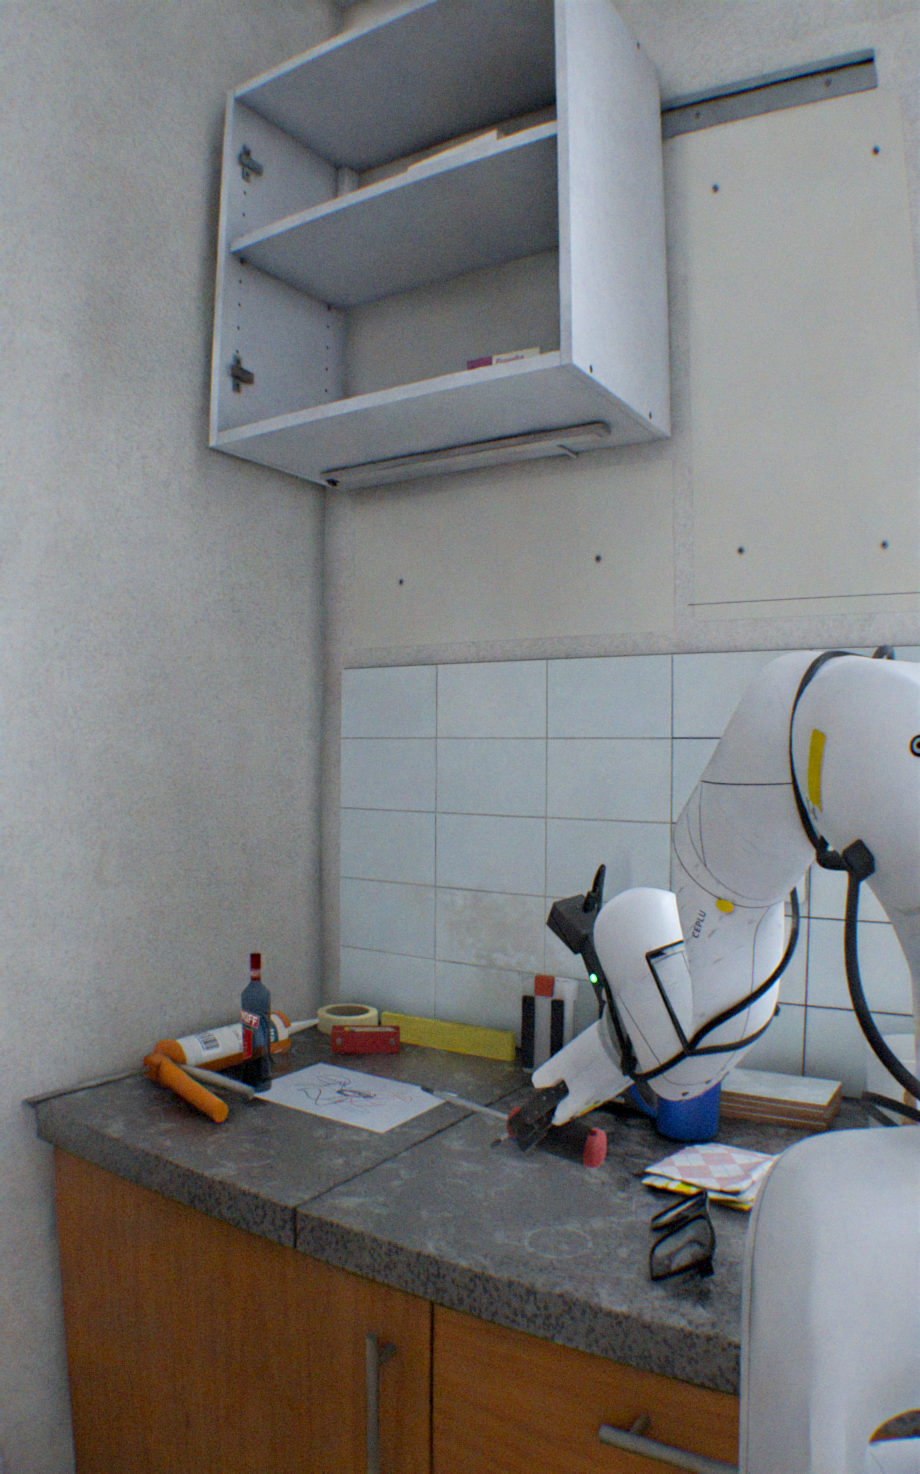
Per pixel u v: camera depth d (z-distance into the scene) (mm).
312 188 1626
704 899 631
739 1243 879
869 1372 312
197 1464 1078
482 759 1578
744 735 560
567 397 1250
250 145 1497
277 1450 1006
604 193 1223
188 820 1506
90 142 1318
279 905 1677
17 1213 1229
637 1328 762
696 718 1387
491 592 1584
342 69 1400
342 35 1341
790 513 1324
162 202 1438
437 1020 1548
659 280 1379
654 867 1418
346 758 1727
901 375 1238
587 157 1182
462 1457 876
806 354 1310
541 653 1535
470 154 1227
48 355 1279
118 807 1393
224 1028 1398
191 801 1512
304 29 1701
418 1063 1455
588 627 1491
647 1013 732
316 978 1755
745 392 1359
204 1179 1035
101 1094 1261
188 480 1502
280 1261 1001
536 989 1395
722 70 1371
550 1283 820
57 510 1301
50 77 1252
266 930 1649
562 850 1499
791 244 1319
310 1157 1093
